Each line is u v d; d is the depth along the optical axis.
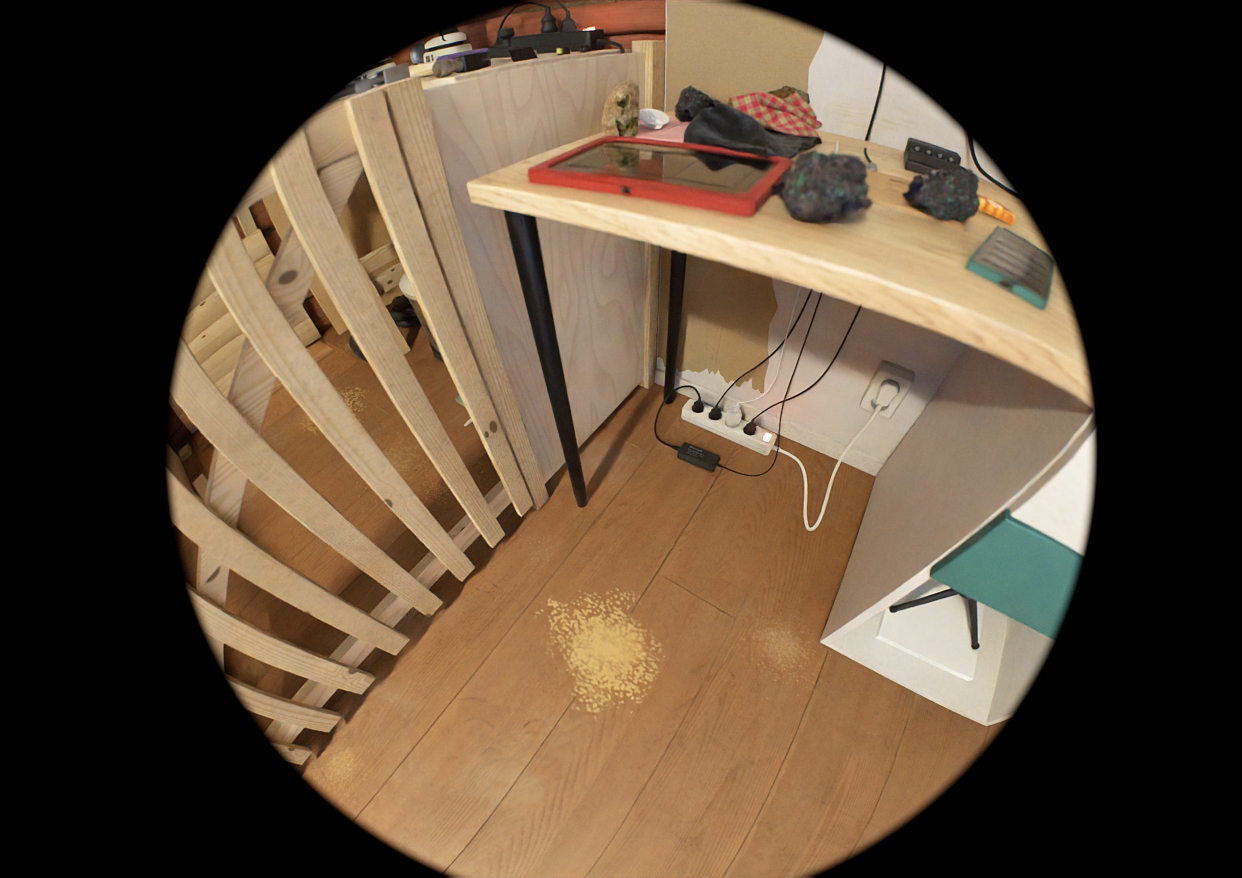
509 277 0.633
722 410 1.209
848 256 0.299
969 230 0.350
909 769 0.634
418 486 1.064
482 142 0.482
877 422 0.951
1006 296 0.270
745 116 0.470
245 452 0.385
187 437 1.209
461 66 0.494
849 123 0.584
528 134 0.533
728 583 0.885
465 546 0.833
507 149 0.518
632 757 0.682
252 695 0.476
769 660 0.781
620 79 0.619
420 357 1.415
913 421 0.892
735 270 0.897
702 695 0.746
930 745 0.655
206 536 0.369
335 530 0.528
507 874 0.554
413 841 0.576
